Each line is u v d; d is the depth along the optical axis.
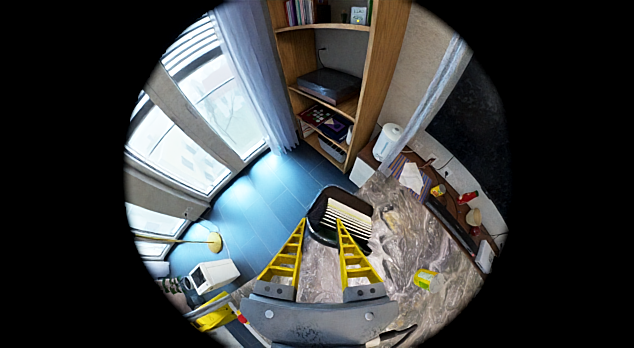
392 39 0.344
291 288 0.072
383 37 0.309
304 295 0.333
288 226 1.226
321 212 0.163
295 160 1.565
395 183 0.501
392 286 0.321
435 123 0.581
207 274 0.624
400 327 0.222
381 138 0.753
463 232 0.539
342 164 1.436
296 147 1.653
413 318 0.231
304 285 0.351
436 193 0.705
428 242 0.375
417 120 0.258
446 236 0.368
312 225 0.173
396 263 0.360
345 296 0.069
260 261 1.063
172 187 0.807
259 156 1.631
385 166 0.479
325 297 0.327
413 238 0.393
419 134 0.795
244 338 0.571
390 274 0.344
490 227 0.481
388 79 0.613
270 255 1.094
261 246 1.135
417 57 0.425
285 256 0.100
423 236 0.389
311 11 0.369
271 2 0.323
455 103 0.397
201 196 1.188
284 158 1.588
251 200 1.363
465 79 0.270
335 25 0.328
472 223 0.536
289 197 1.362
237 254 1.086
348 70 0.858
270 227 1.224
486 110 0.258
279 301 0.064
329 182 1.414
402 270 0.344
